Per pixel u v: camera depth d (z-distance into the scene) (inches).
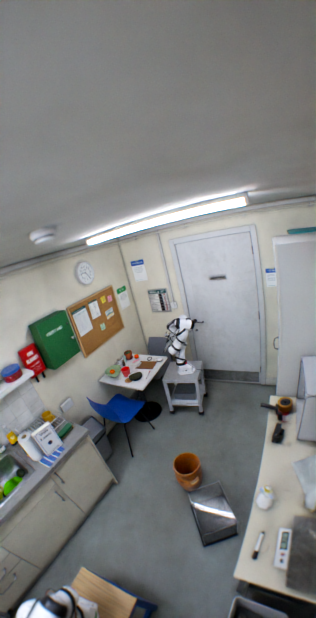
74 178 13.67
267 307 92.89
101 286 107.31
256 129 10.38
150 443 93.66
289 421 47.36
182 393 103.68
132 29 3.21
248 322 100.54
